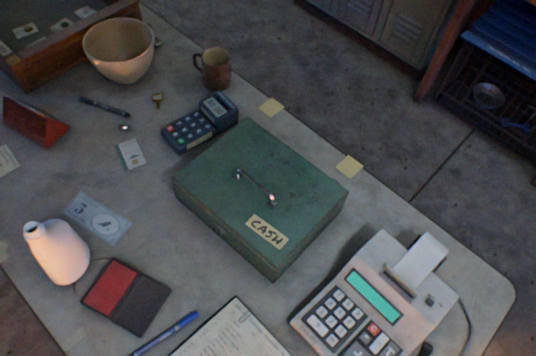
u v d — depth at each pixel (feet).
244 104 3.840
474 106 7.444
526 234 6.124
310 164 3.155
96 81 3.876
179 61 4.089
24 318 5.012
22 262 2.903
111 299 2.764
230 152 3.165
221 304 2.847
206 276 2.945
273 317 2.823
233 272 2.975
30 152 3.403
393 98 7.446
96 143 3.496
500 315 2.929
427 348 2.747
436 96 7.347
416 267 2.804
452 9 6.639
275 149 3.209
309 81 7.529
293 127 3.731
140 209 3.193
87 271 2.903
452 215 6.217
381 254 2.844
